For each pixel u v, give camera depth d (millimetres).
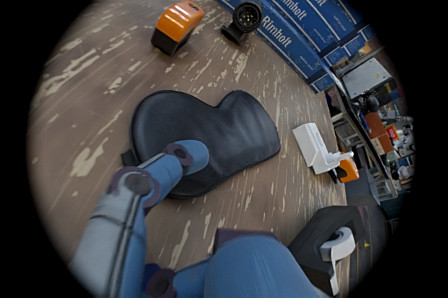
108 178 113
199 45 243
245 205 177
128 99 145
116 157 122
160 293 53
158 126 140
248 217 173
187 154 90
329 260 166
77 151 106
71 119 110
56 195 88
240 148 187
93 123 120
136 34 179
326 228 185
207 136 166
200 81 211
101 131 121
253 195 189
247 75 290
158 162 70
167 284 55
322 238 176
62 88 111
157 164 69
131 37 173
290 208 219
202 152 100
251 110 229
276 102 315
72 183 97
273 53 436
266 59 382
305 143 290
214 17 321
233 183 179
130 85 151
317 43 482
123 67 153
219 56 263
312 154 282
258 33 421
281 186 225
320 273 122
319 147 283
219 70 246
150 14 208
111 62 147
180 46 205
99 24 152
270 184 213
